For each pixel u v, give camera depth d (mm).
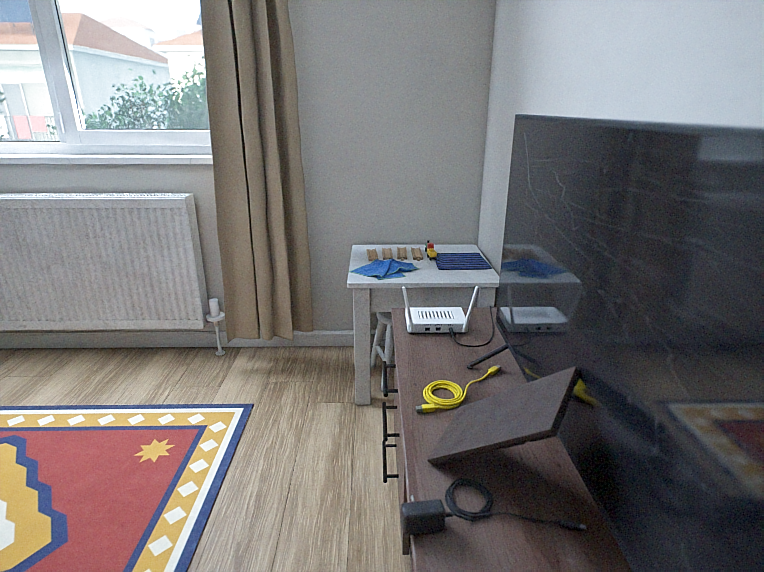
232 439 1674
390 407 1407
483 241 2067
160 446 1638
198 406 1857
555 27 1241
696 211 476
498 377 1134
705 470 465
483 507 759
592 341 705
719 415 446
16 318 2139
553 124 853
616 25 931
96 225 1992
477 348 1269
